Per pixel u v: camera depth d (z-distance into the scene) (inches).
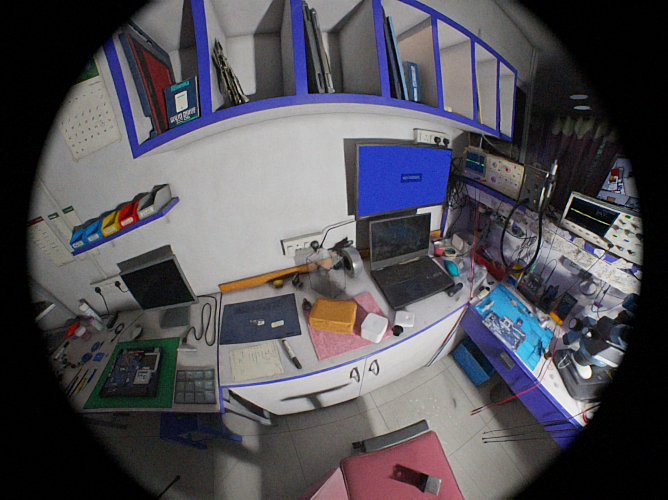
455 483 10.44
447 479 11.07
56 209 11.95
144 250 25.09
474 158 29.95
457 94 21.28
